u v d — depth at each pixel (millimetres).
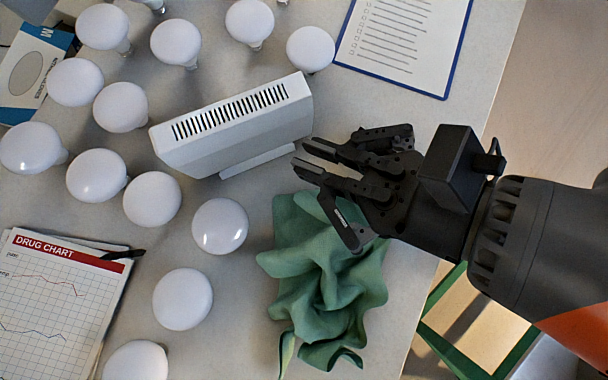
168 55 587
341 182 354
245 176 654
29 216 610
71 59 574
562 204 264
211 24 721
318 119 690
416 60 731
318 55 604
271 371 581
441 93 717
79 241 601
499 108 1868
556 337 262
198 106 678
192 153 466
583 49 1994
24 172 531
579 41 2004
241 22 606
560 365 790
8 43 936
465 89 728
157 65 692
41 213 613
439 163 236
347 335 588
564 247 247
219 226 523
